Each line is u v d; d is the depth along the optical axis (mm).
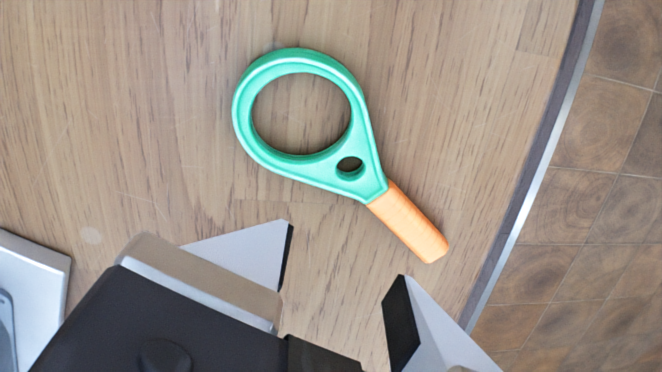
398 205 260
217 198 263
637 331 2171
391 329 122
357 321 339
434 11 211
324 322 336
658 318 2136
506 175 272
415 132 250
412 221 267
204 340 57
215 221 273
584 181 1502
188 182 255
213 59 215
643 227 1679
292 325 335
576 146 1413
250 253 100
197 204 264
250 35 211
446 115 245
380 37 217
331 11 207
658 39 1195
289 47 216
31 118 220
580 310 1952
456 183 272
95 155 238
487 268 1704
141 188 254
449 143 256
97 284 57
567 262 1740
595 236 1671
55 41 198
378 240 293
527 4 211
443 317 118
